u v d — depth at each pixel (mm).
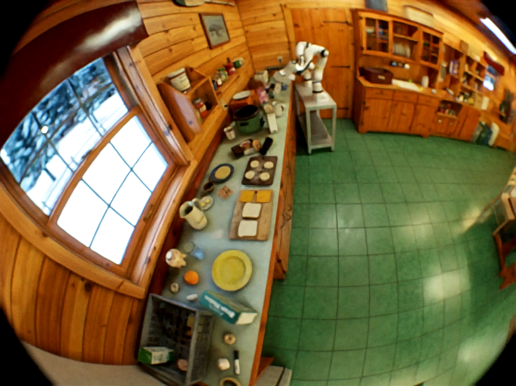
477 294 717
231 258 910
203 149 1377
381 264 1453
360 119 2511
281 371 921
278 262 1218
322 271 1573
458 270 1047
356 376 822
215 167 1375
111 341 409
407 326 973
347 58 2146
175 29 822
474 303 679
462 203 1474
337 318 1256
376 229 1693
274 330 1302
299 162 2534
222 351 603
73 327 253
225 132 1564
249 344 617
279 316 1382
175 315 730
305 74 2257
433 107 1865
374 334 1051
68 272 339
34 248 206
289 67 1541
